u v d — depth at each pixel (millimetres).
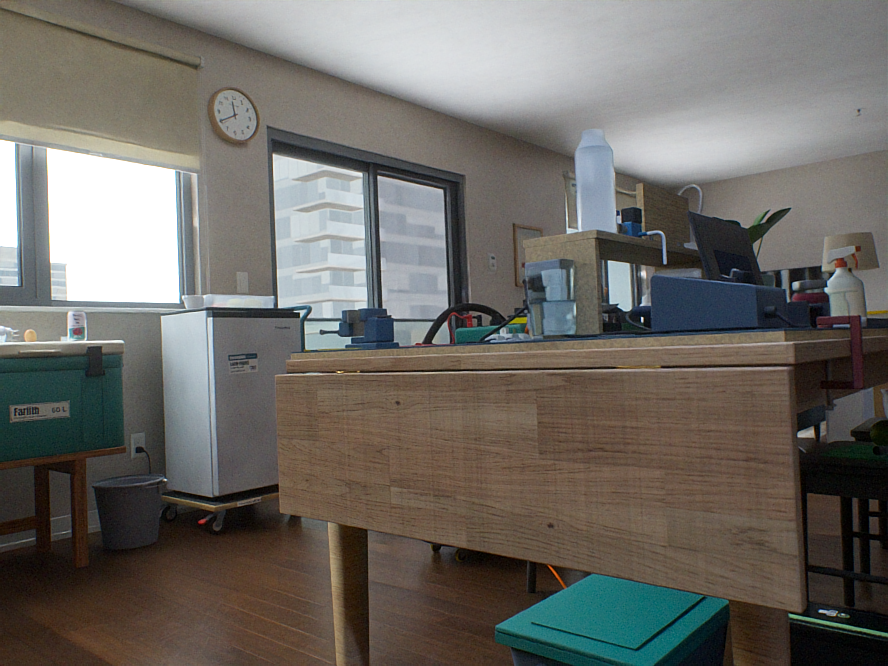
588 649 1343
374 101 4735
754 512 773
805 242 7323
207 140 3782
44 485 2921
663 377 839
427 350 1136
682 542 826
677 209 1561
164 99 3593
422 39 4003
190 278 3730
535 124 5627
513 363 1012
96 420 2729
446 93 4863
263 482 3249
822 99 5316
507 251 5799
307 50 4084
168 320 3341
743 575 781
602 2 3657
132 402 3412
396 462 1130
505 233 5790
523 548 972
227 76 3894
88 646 1918
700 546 812
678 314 885
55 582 2497
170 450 3340
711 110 5464
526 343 1012
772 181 7527
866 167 6959
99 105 3344
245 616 2092
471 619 1995
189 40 3731
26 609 2232
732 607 863
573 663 1353
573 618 1487
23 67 3105
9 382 2510
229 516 3425
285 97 4183
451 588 2261
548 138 6023
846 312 2186
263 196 4034
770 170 7529
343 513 1214
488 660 1729
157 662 1798
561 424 931
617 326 1297
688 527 821
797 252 7373
